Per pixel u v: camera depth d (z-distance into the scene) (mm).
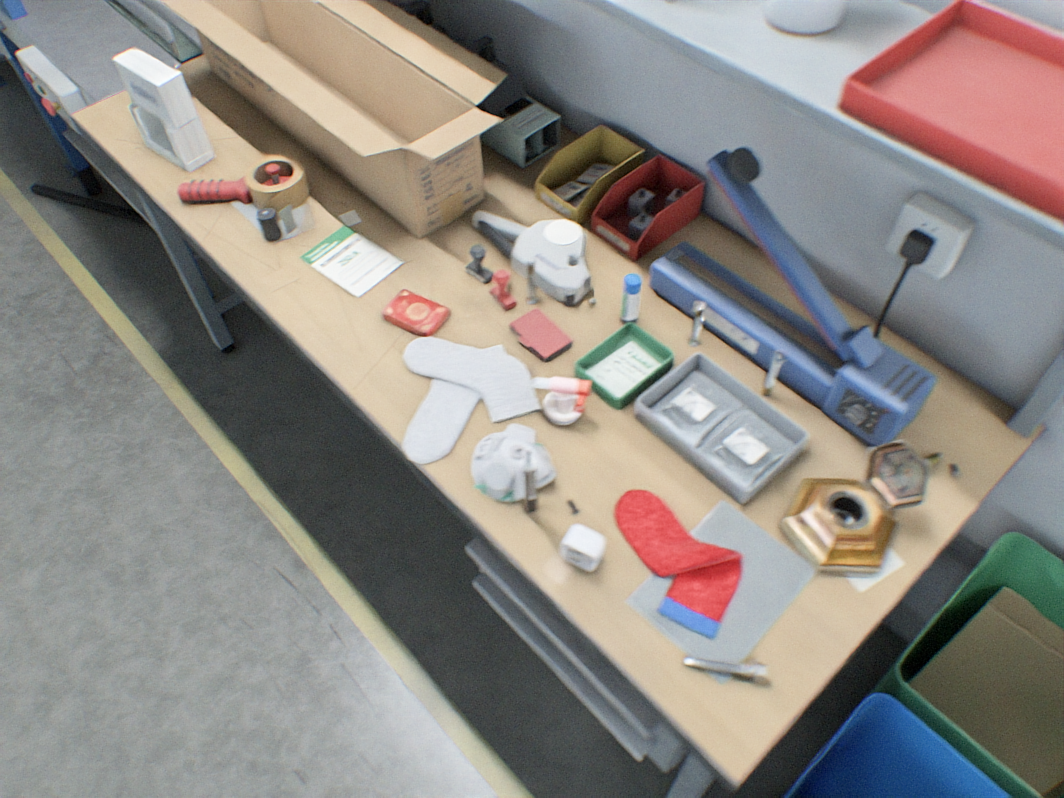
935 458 1136
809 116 874
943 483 1126
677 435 1137
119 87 1739
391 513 1969
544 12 1483
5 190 2715
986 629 1432
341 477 2032
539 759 1635
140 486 2032
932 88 866
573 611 1033
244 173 1558
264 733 1678
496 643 1776
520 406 1211
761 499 1119
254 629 1808
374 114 1625
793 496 1100
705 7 980
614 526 1101
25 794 1622
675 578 1048
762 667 963
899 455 1055
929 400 1208
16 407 2186
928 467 1006
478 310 1336
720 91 1281
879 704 1179
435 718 1687
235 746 1665
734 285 1270
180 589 1868
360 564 1893
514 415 1204
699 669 986
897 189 1144
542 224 1397
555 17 1468
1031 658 1391
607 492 1132
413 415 1217
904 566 1057
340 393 1269
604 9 1009
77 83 1754
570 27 1454
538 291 1358
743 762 924
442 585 1858
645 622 1022
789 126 1221
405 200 1386
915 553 1067
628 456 1165
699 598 1031
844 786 1412
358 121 1312
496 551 1106
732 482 1093
